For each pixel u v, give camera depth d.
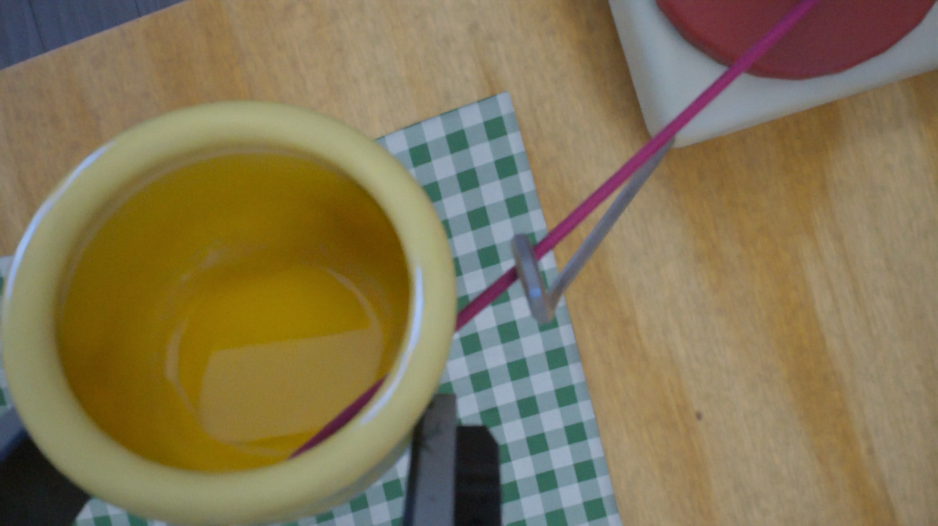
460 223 0.211
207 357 0.136
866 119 0.202
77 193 0.100
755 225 0.206
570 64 0.206
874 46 0.164
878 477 0.208
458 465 0.104
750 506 0.211
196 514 0.087
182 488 0.088
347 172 0.109
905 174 0.202
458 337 0.213
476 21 0.207
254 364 0.137
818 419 0.208
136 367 0.131
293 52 0.211
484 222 0.210
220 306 0.140
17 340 0.092
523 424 0.213
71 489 0.115
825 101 0.185
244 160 0.119
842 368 0.206
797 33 0.165
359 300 0.144
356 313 0.143
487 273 0.211
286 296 0.142
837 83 0.175
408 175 0.107
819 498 0.209
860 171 0.203
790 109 0.180
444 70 0.209
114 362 0.127
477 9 0.207
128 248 0.123
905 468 0.207
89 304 0.116
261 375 0.136
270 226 0.143
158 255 0.134
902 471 0.207
